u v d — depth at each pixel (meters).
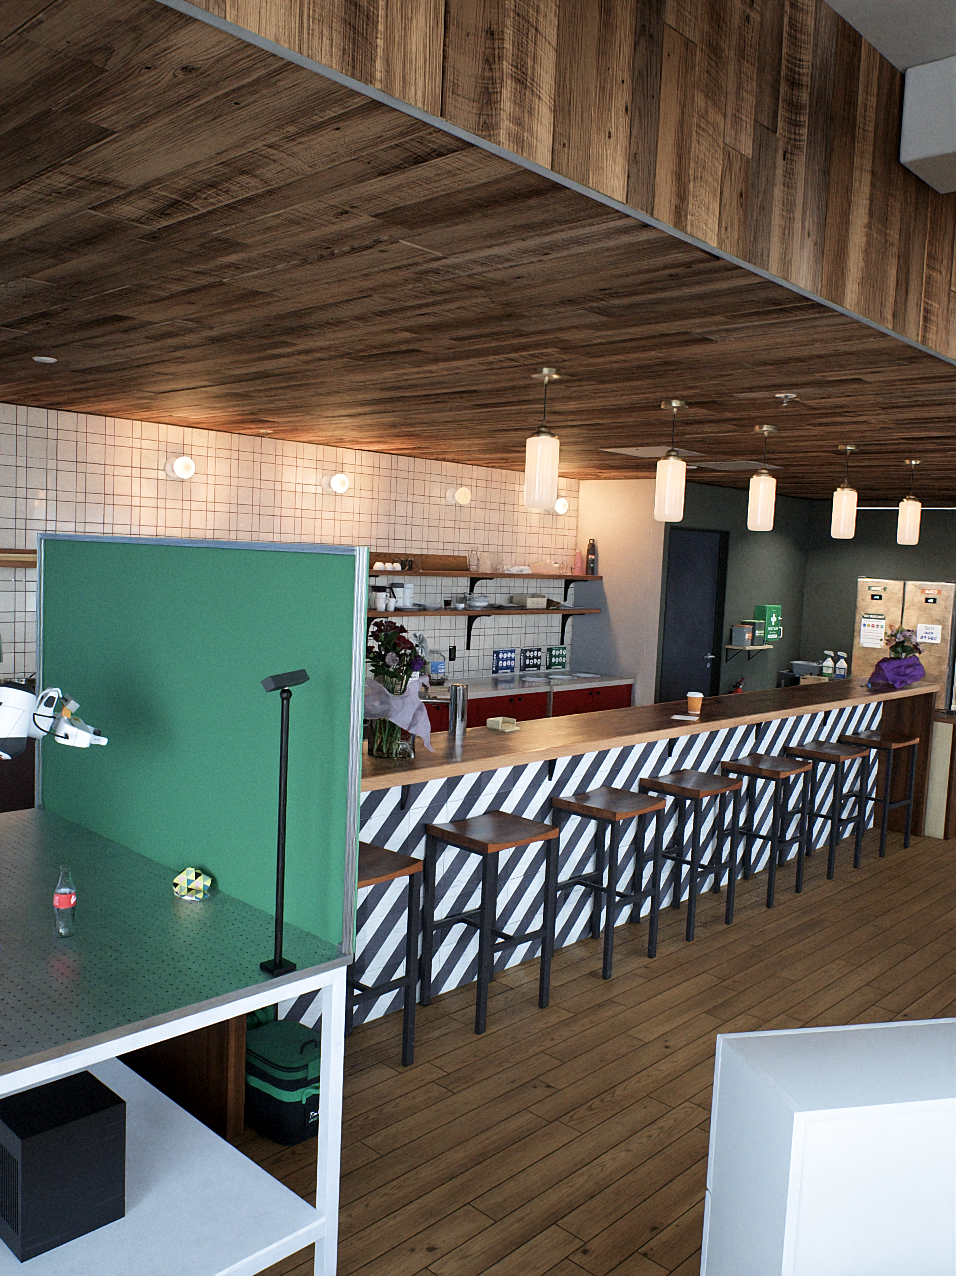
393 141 1.759
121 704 3.245
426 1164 3.142
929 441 5.385
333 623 2.502
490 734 4.423
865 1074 2.246
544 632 8.892
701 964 4.818
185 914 2.695
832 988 4.604
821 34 2.563
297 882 2.634
